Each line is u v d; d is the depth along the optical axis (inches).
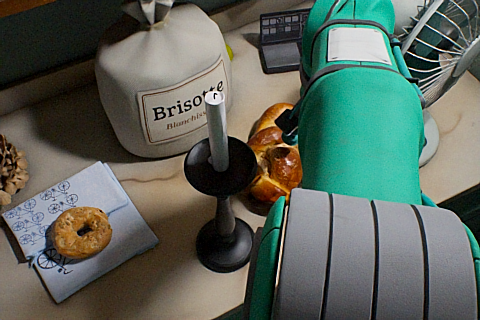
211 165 27.02
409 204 10.53
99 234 33.98
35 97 41.57
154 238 34.87
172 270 34.15
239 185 26.08
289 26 43.54
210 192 26.03
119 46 32.99
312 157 12.04
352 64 15.14
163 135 36.18
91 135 40.26
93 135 40.26
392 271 8.74
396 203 10.22
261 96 42.00
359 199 10.21
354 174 10.90
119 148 39.54
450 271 8.72
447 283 8.63
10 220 35.69
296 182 35.40
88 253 33.60
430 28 26.79
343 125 12.01
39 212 36.13
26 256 34.13
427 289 8.63
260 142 36.26
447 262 8.82
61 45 39.78
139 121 34.74
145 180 37.94
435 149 37.93
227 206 30.22
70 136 40.25
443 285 8.61
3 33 36.95
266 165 36.30
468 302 8.49
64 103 42.04
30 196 37.45
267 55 43.53
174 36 33.00
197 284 33.60
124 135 36.66
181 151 38.45
